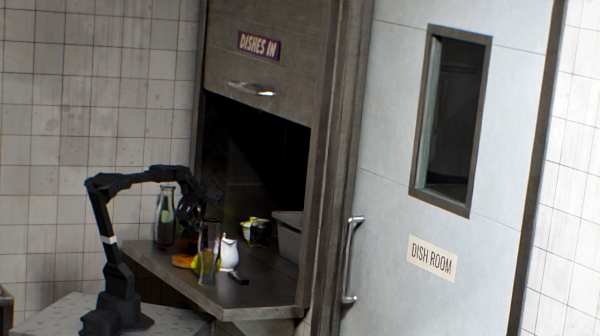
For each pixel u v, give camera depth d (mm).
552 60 3007
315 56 3909
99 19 4421
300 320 4132
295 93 4027
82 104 4477
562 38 2983
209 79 4552
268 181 4922
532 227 3102
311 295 4062
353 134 3870
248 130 4820
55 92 4418
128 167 4626
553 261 3055
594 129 2910
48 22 4339
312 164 3942
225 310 3957
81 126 4498
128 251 4594
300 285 4048
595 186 2917
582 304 2976
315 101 3905
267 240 4700
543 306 3096
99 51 4453
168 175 4001
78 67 4433
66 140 4485
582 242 2965
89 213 4603
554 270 3054
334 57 3864
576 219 2978
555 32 2993
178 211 4090
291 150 4933
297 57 4004
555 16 2990
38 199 4496
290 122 4895
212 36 4513
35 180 4472
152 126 4627
